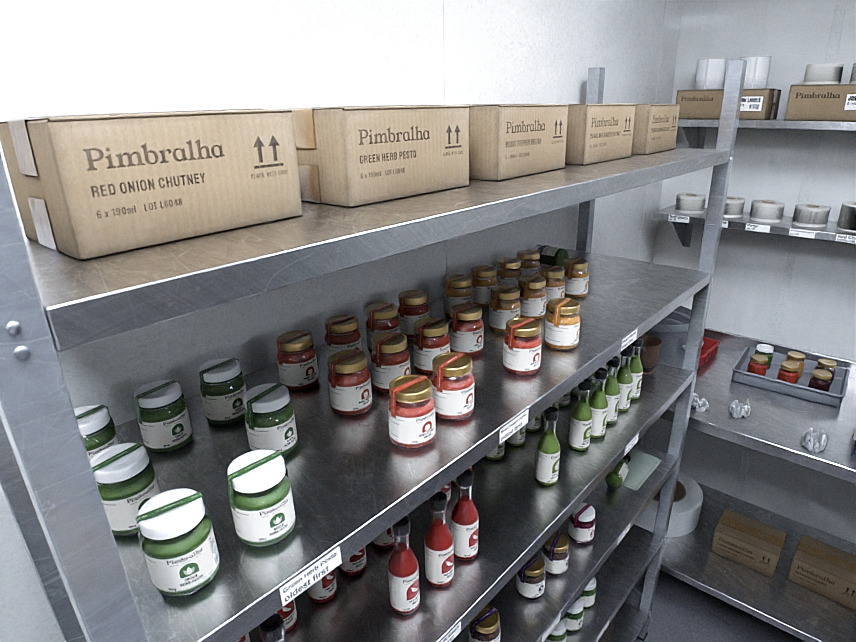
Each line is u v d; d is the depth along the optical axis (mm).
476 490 1095
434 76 1121
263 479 535
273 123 528
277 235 491
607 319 1143
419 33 1063
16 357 311
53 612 717
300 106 905
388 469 683
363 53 975
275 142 534
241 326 919
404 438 712
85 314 336
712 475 2442
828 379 1777
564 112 925
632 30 1733
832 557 1871
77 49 652
